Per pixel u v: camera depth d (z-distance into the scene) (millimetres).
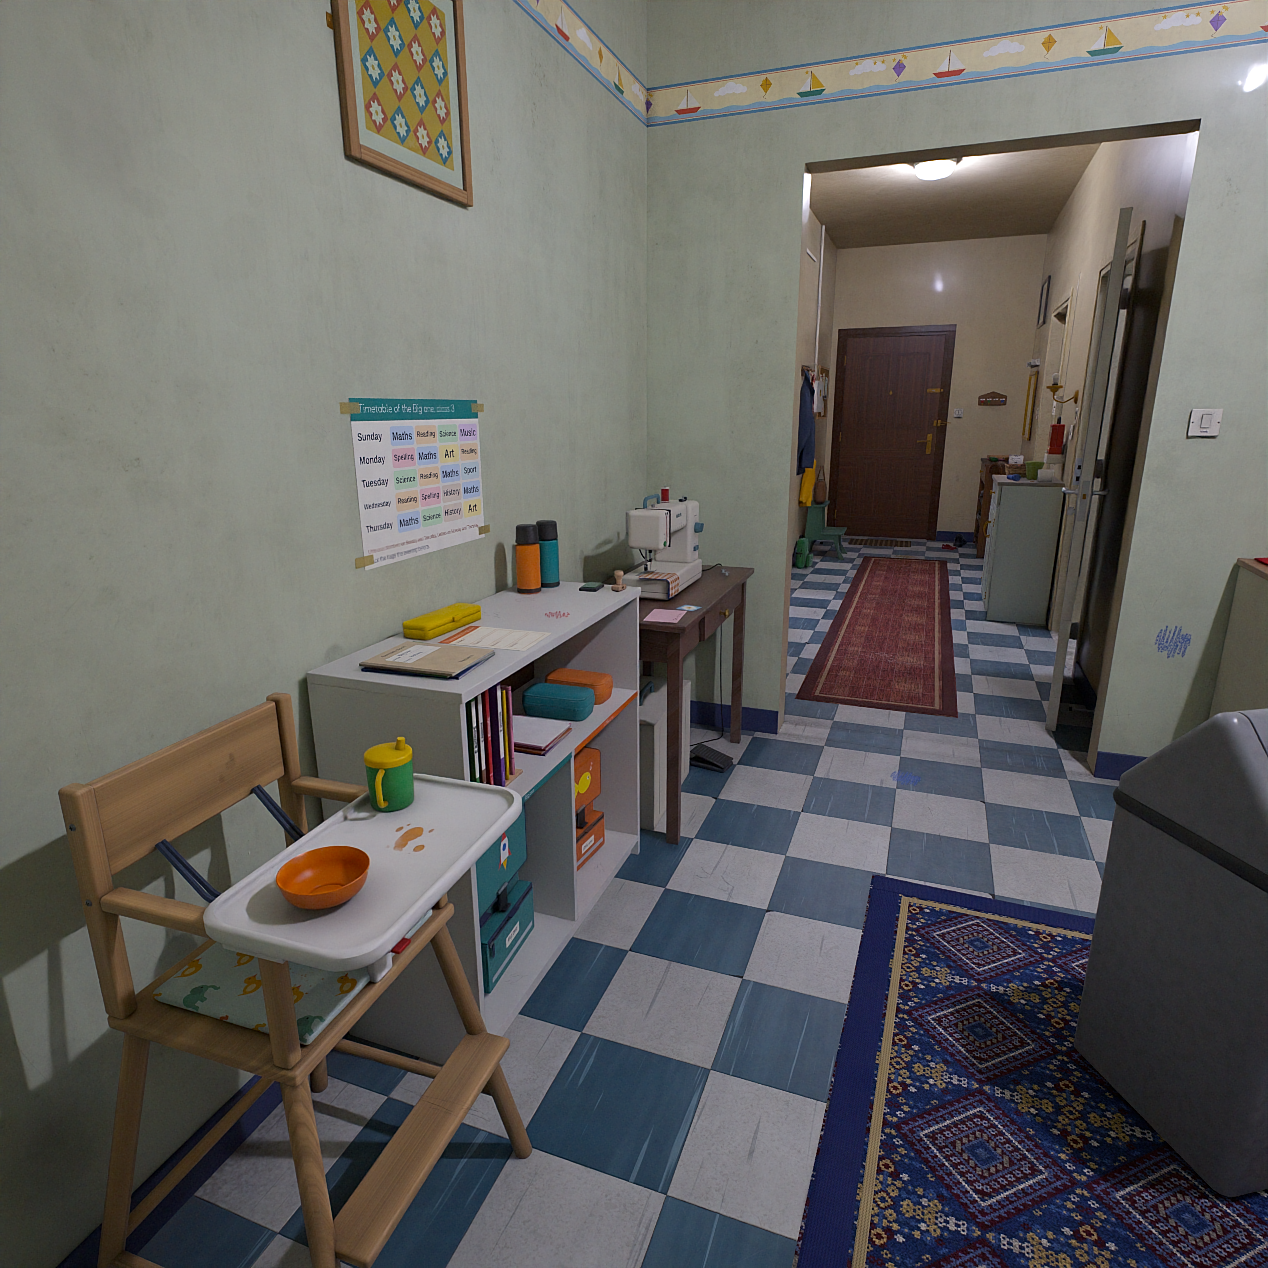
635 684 2360
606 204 2731
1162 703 2878
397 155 1695
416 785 1298
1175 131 2550
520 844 1944
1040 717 3598
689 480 3297
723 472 3237
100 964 1059
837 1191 1422
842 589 6167
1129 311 3606
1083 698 3781
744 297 3039
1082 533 3196
